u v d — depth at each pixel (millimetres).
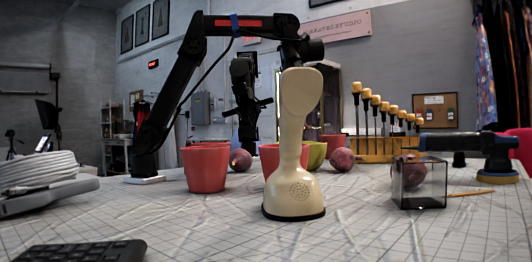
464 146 655
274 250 344
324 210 476
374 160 1062
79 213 487
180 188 723
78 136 6908
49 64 6336
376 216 451
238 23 809
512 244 284
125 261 266
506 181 577
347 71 3639
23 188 455
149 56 6459
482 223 366
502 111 2341
